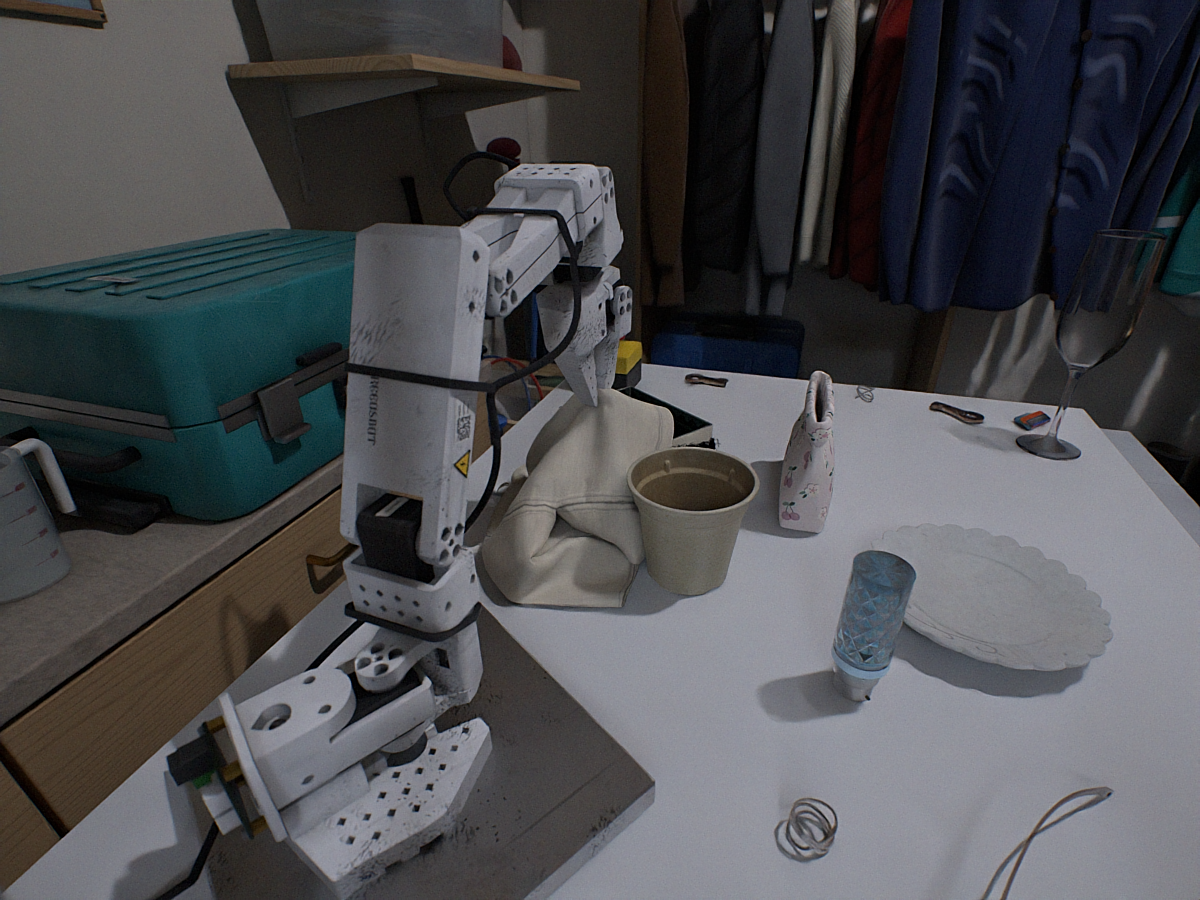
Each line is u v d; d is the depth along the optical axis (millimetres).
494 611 435
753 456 635
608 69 1834
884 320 1904
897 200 1161
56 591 531
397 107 1396
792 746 338
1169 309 1653
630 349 779
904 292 1260
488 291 267
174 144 942
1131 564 472
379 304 254
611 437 463
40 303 551
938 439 663
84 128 828
